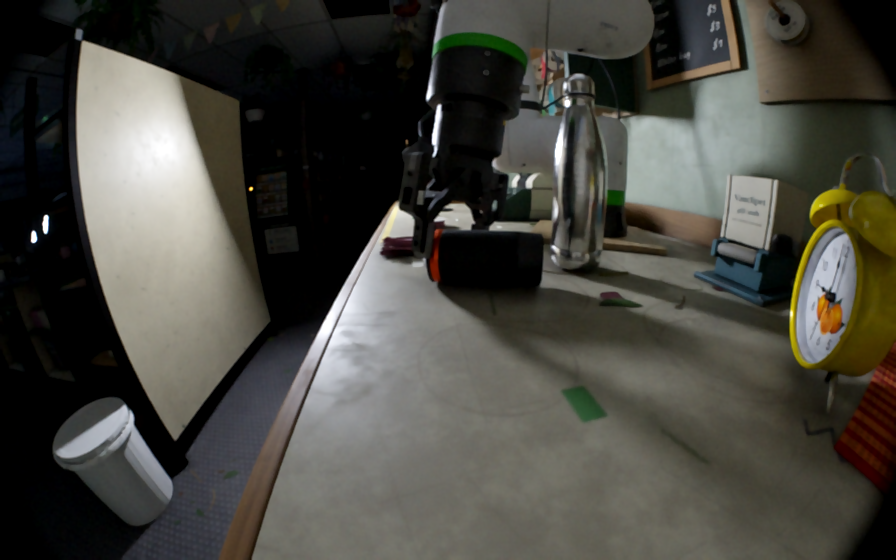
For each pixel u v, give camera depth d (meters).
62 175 3.206
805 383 0.110
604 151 0.307
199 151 1.147
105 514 0.504
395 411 0.150
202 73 2.311
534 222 0.810
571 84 0.292
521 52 0.236
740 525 0.057
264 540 0.075
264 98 3.781
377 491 0.103
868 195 0.053
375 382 0.174
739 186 0.254
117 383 1.281
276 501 0.092
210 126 1.206
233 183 1.514
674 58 0.467
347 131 5.427
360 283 0.354
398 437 0.132
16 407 0.686
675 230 0.609
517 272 0.290
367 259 0.469
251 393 1.405
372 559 0.075
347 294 0.319
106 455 0.482
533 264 0.283
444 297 0.302
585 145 0.301
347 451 0.123
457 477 0.110
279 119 5.196
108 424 0.558
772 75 0.249
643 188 0.715
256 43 2.091
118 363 0.669
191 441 1.010
